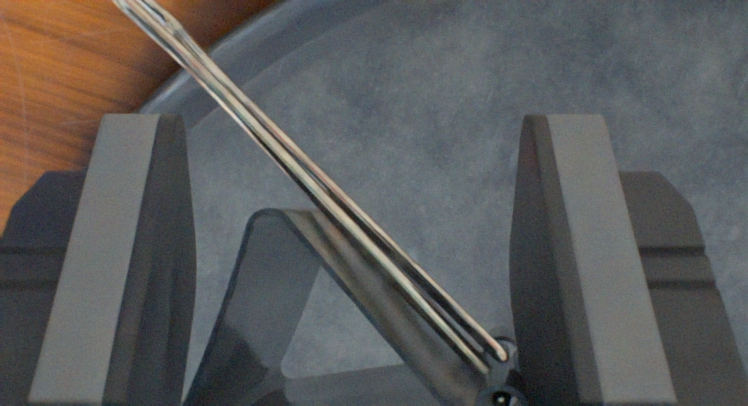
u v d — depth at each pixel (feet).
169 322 0.362
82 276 0.323
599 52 1.083
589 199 0.348
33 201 0.367
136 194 0.349
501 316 1.135
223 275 1.117
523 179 0.390
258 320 0.410
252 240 0.354
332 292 1.124
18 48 1.078
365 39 1.073
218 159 1.092
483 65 1.082
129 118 0.376
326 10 1.020
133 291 0.319
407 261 0.456
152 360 0.331
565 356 0.312
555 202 0.347
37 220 0.360
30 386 0.312
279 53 1.060
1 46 1.077
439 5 1.068
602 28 1.078
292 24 1.012
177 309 0.378
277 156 0.406
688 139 1.103
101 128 0.372
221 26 1.080
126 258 0.329
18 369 0.317
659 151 1.105
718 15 1.079
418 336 0.392
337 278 0.345
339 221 0.398
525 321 0.385
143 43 1.081
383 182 1.102
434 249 1.118
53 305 0.315
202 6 1.075
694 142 1.104
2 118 1.092
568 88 1.089
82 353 0.303
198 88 1.019
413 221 1.112
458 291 1.128
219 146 1.090
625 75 1.088
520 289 0.396
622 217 0.342
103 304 0.316
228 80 0.450
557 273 0.325
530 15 1.073
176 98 1.015
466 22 1.072
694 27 1.080
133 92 1.090
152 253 0.331
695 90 1.093
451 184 1.105
